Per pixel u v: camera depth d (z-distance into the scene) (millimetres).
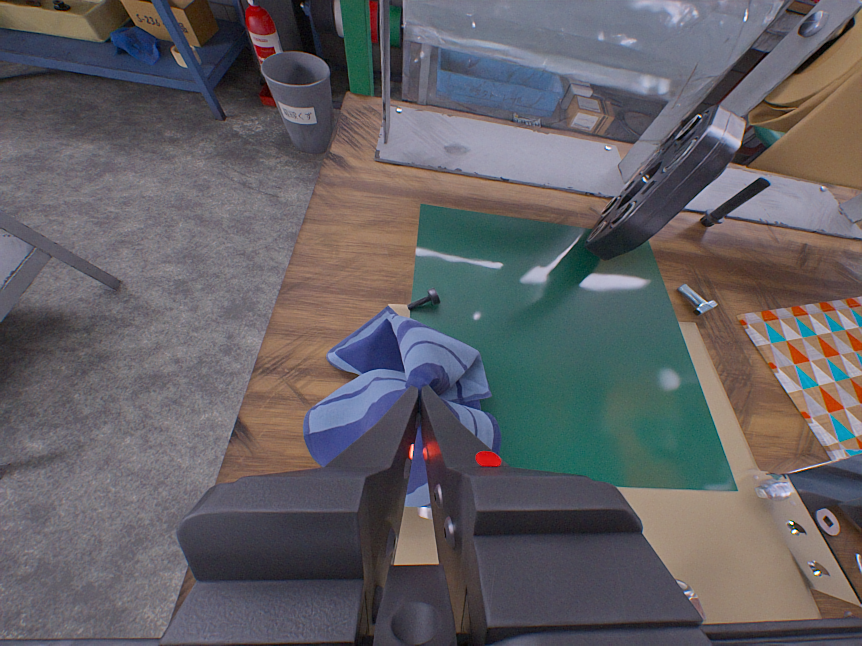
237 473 193
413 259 290
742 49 235
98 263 1062
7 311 749
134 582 716
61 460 799
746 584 206
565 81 1684
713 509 226
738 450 250
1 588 678
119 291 1028
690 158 205
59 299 986
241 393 940
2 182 1152
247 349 1004
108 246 1097
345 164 336
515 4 220
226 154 1388
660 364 276
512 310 279
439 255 296
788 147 294
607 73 1832
